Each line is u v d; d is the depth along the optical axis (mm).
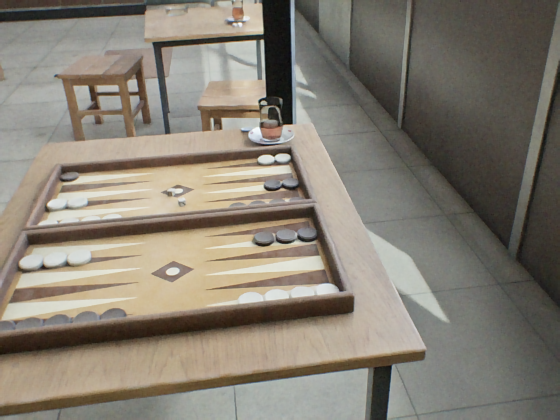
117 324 665
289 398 1259
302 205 899
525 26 1545
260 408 1237
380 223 1907
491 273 1646
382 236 1835
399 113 2639
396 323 691
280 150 1111
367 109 2896
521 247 1670
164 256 819
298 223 891
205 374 626
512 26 1611
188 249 833
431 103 2264
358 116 2810
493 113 1766
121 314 697
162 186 1015
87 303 729
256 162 1096
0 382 623
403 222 1909
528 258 1637
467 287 1591
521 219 1638
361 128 2668
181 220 874
